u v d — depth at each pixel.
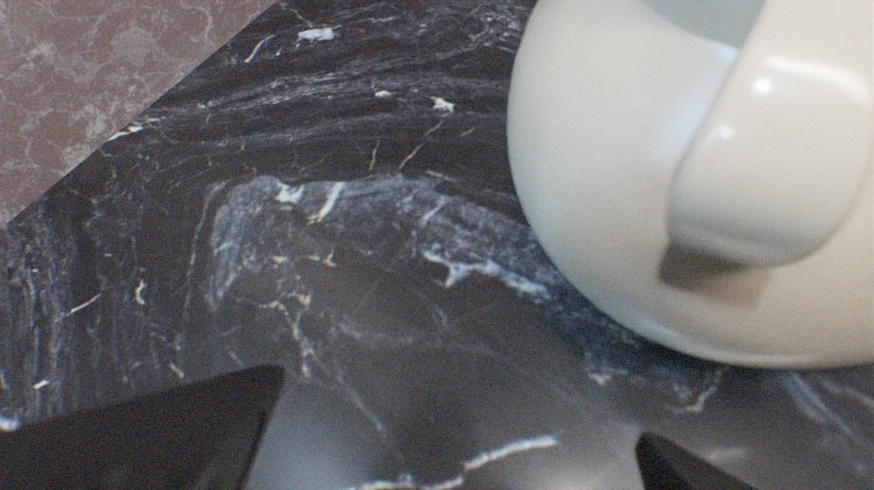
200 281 0.267
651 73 0.108
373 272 0.245
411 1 0.337
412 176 0.267
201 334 0.251
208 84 0.345
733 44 0.096
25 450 0.067
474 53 0.300
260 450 0.216
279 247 0.265
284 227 0.271
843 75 0.060
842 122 0.060
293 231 0.268
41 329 0.276
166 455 0.071
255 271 0.261
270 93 0.326
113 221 0.303
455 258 0.238
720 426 0.182
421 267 0.240
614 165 0.118
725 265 0.112
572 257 0.144
